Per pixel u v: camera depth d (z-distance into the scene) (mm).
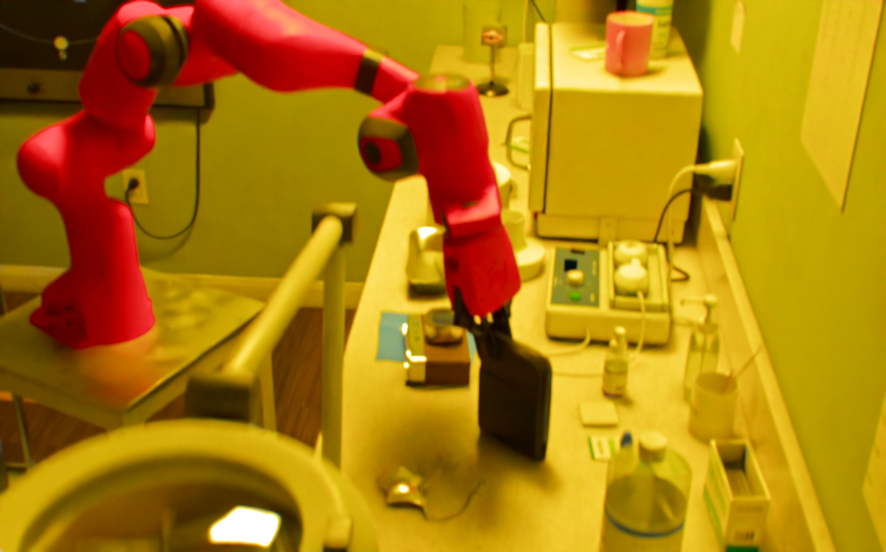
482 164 1320
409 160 1329
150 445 540
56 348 1871
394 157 1336
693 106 1868
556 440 1476
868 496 1056
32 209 3528
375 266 1918
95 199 1760
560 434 1488
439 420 1513
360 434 1481
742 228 1707
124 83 1629
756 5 1686
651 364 1649
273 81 1452
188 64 1518
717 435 1465
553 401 1558
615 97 1872
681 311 1793
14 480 2578
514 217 1909
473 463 1429
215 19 1461
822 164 1270
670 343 1703
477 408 1471
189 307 2002
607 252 1845
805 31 1383
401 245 1993
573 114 1892
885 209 1051
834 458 1173
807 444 1281
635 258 1755
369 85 1485
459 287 1365
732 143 1821
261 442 541
